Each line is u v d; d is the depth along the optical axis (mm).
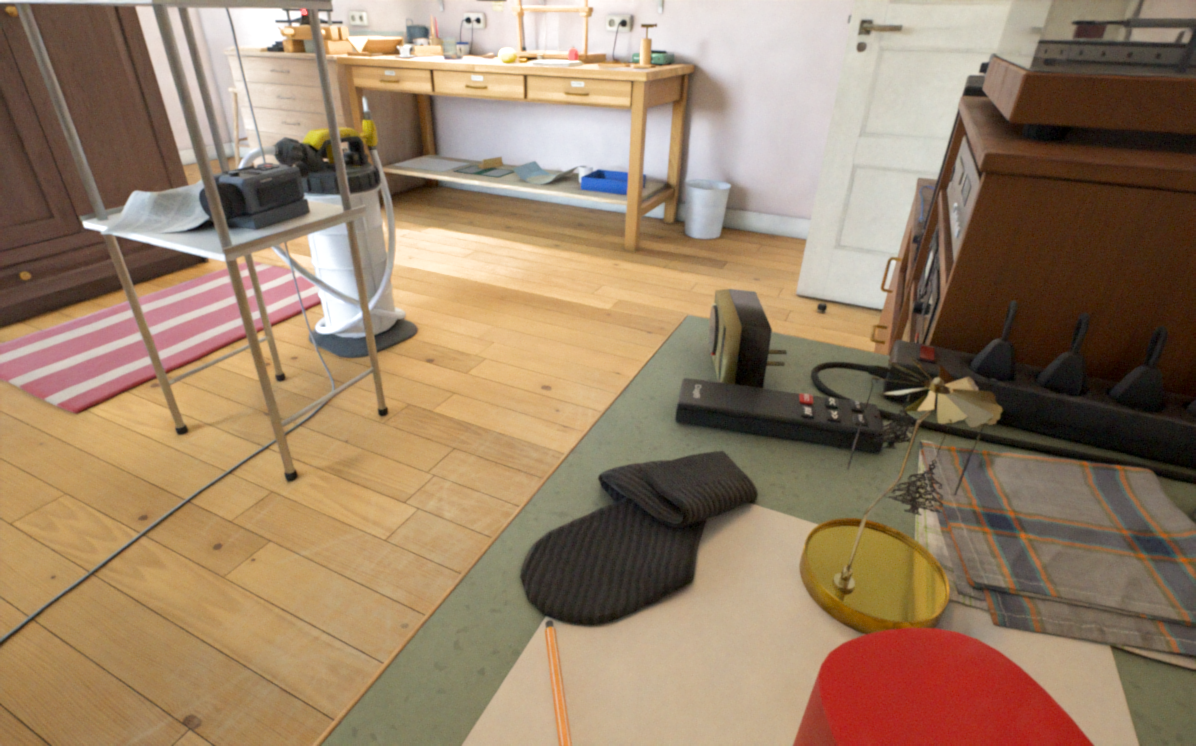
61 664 1130
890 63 2218
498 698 317
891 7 2136
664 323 2462
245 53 3802
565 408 1907
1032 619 361
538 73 3008
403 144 4188
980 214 584
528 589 374
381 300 2205
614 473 446
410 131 4218
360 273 1633
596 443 512
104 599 1257
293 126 3906
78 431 1761
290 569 1333
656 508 416
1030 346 614
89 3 1176
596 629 354
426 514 1488
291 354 2185
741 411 520
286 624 1212
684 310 2578
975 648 92
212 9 4689
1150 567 391
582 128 3787
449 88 3289
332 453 1691
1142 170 515
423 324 2419
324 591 1283
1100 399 510
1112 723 311
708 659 339
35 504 1496
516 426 1818
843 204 2480
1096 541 410
